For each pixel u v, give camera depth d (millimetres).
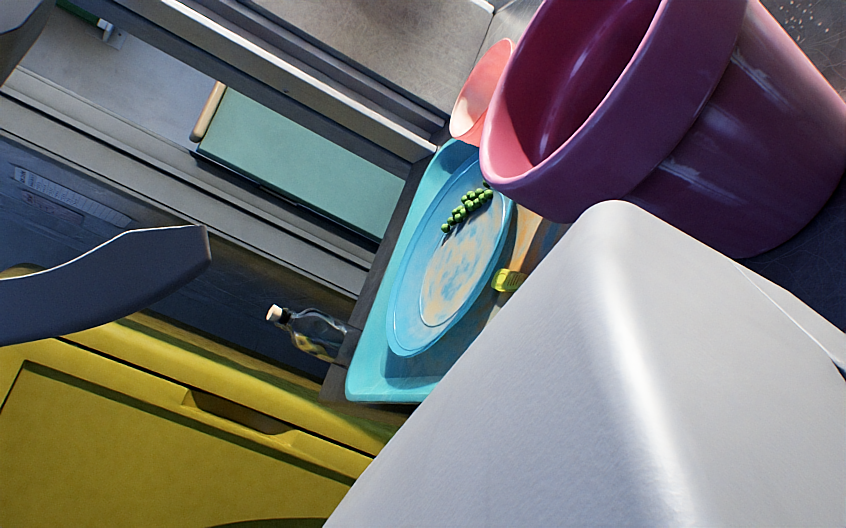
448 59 963
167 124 2634
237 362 1962
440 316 731
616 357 58
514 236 680
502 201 721
